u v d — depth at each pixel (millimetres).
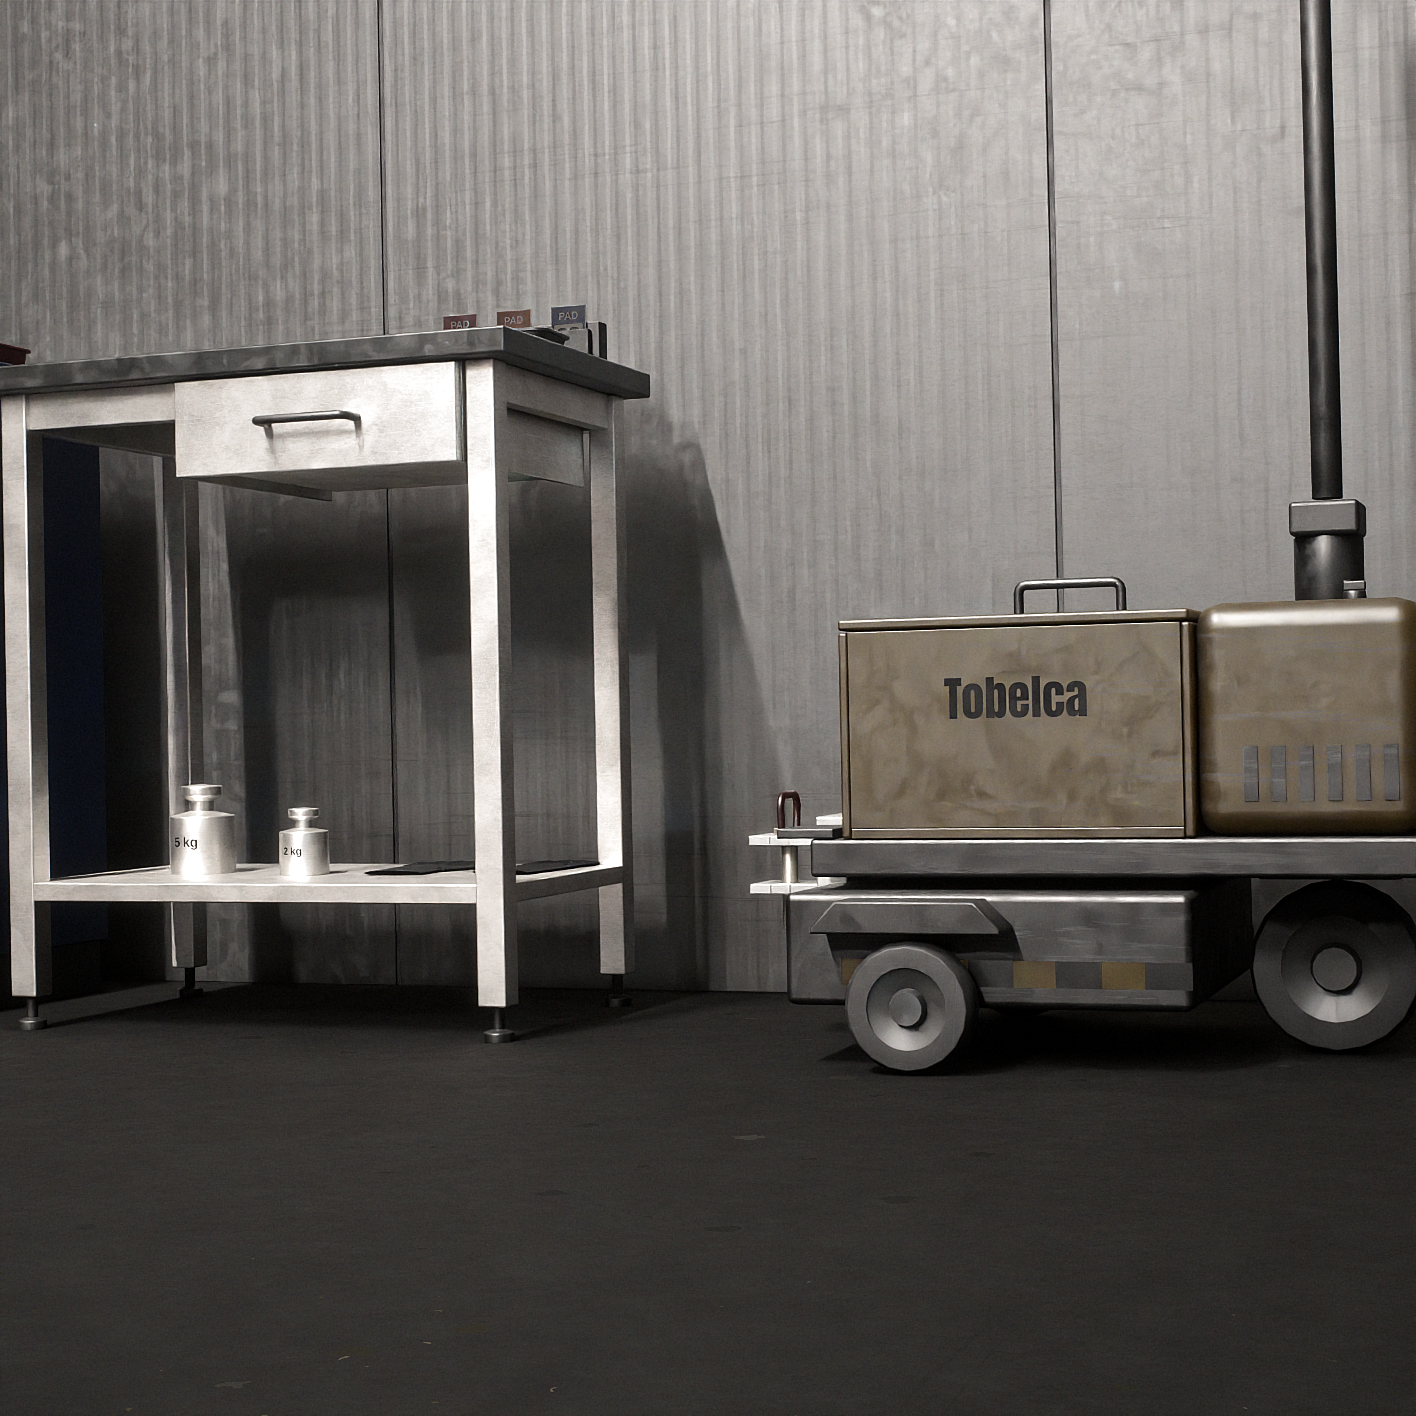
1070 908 2774
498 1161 2294
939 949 2788
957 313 3576
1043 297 3533
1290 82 3415
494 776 3148
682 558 3719
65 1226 2030
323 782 3925
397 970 3884
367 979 3898
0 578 3649
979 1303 1699
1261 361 3428
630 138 3749
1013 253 3548
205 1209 2091
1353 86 3387
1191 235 3461
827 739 3641
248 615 3972
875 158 3618
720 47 3700
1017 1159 2248
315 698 3930
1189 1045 2990
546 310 3796
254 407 3247
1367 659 2704
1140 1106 2535
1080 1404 1445
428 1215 2046
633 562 3746
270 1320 1692
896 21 3608
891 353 3609
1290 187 3415
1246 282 3435
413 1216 2043
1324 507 2871
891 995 2798
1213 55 3451
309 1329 1665
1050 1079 2736
